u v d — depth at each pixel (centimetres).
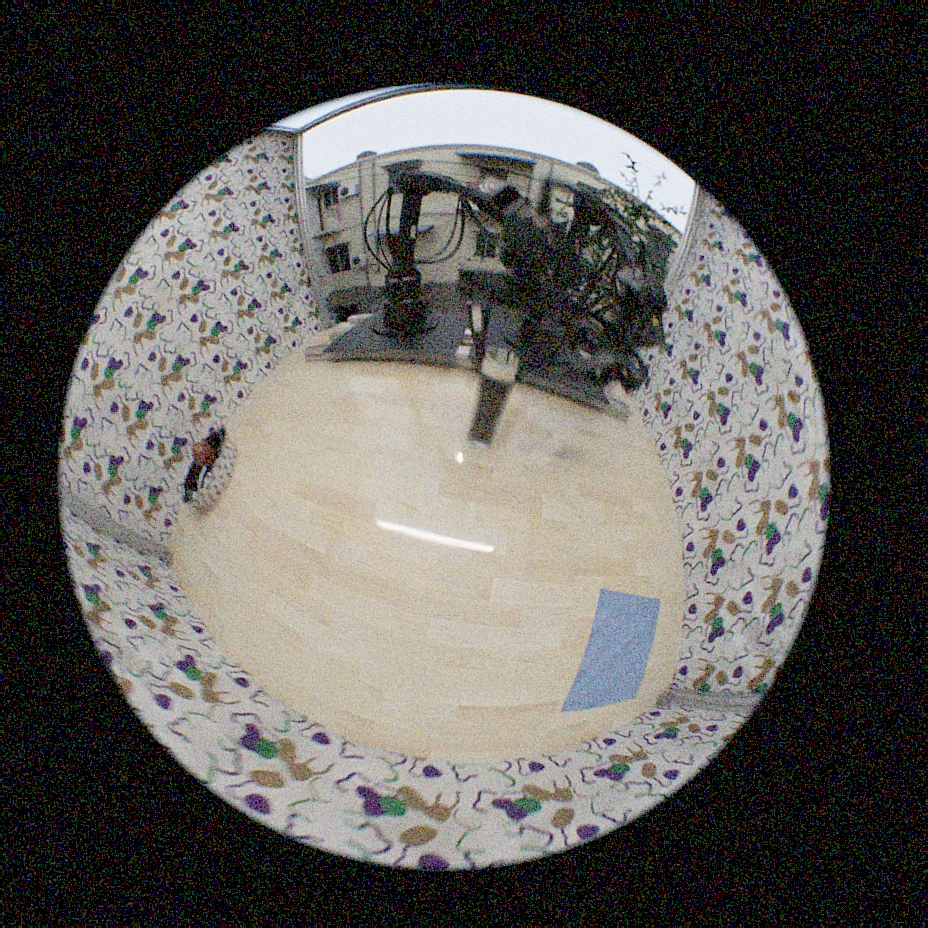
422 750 9.1
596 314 15.9
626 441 36.2
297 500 25.6
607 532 25.1
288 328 44.6
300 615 17.8
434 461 30.0
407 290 38.0
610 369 16.2
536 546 24.3
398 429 32.8
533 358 18.0
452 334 44.3
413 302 38.8
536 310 16.2
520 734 10.2
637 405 44.8
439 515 26.0
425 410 35.3
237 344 28.2
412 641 18.1
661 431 34.3
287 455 29.5
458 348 41.3
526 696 13.9
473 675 16.0
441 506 26.6
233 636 12.7
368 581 21.3
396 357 44.1
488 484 28.6
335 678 14.1
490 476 29.2
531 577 22.3
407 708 13.1
